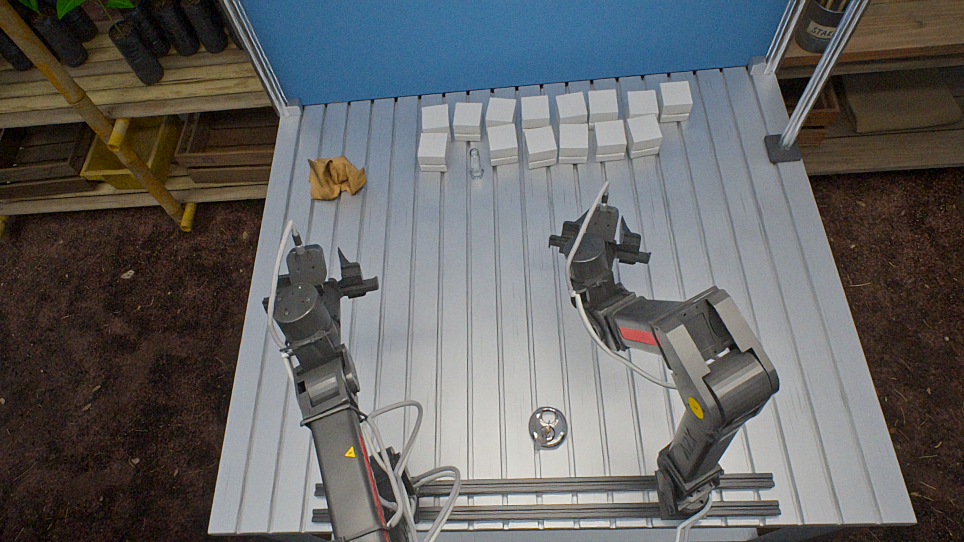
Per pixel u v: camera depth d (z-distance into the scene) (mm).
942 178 2158
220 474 1057
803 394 1003
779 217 1153
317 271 773
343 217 1271
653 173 1230
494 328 1119
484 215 1233
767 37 1262
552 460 1002
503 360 1090
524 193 1247
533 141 1239
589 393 1045
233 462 1064
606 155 1242
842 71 1555
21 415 2166
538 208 1225
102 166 2385
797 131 1159
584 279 870
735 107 1280
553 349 1088
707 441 668
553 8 1202
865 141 2030
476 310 1140
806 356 1030
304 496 1029
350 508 629
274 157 1368
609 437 1008
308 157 1356
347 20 1226
